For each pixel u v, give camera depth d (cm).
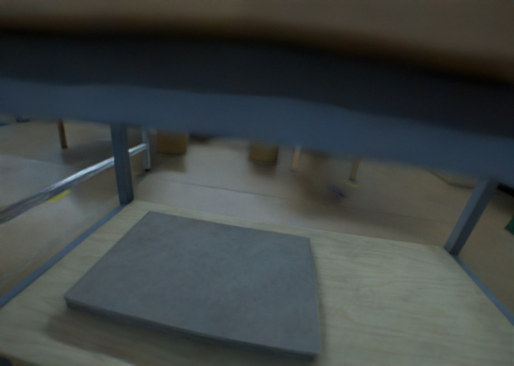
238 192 161.0
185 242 63.3
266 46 12.7
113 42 13.5
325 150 14.8
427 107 12.9
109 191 141.9
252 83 13.7
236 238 67.6
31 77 15.0
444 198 194.4
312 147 14.8
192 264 56.1
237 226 73.1
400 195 188.6
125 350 39.0
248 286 51.9
